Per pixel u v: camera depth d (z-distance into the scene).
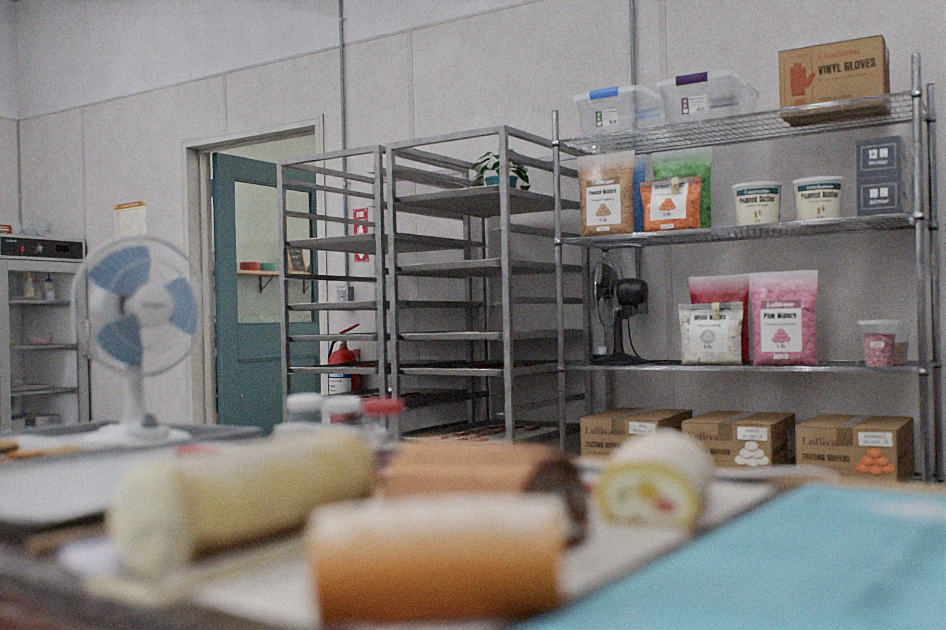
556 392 3.859
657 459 0.870
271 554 0.765
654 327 3.626
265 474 0.775
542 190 3.883
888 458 2.750
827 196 2.921
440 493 0.769
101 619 0.699
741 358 3.067
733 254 3.457
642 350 3.654
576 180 3.798
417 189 4.225
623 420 3.210
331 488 0.833
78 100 5.546
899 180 2.716
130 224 5.302
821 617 0.577
